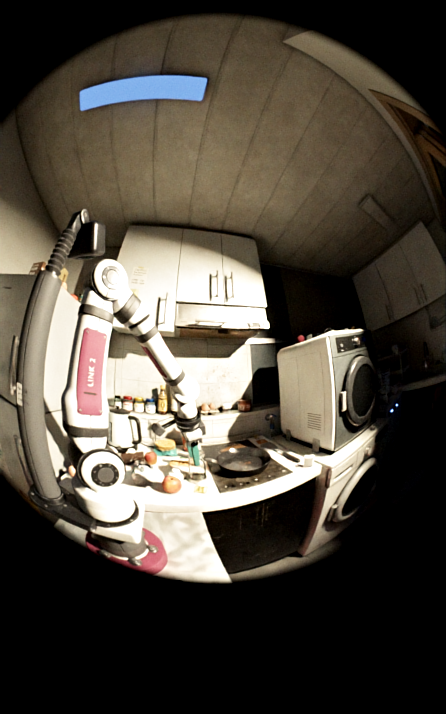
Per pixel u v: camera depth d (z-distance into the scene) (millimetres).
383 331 1431
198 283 1003
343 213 989
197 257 1078
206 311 968
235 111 484
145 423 770
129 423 641
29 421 84
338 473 328
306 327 1444
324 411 563
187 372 1070
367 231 1100
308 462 401
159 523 150
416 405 506
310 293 1629
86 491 77
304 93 328
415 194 544
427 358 688
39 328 149
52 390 359
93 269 219
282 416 858
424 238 701
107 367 945
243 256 1172
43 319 158
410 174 433
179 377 324
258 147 661
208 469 493
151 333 295
